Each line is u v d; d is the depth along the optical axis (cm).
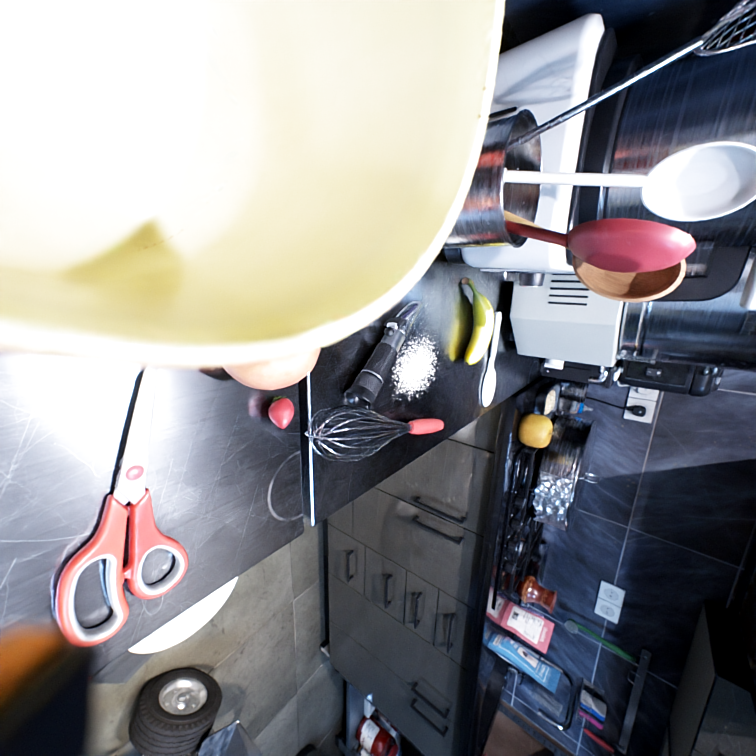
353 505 150.6
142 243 15.2
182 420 27.1
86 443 22.6
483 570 112.4
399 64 12.9
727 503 121.5
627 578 145.1
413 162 12.5
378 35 13.0
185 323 7.1
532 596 137.0
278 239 14.1
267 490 35.0
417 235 11.1
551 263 43.2
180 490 28.0
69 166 13.7
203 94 16.5
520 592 139.1
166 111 15.7
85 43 13.5
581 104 28.2
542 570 163.4
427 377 56.3
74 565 22.6
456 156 11.7
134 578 25.4
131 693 117.8
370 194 13.1
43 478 21.4
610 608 150.6
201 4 15.4
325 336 7.8
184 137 16.4
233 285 11.6
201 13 15.5
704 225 39.1
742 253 41.5
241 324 7.6
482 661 123.9
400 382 50.3
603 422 139.2
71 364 21.3
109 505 23.5
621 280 29.6
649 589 141.1
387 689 161.1
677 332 63.9
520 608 143.0
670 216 31.7
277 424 31.8
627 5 41.8
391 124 13.2
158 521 27.1
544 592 136.6
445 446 116.3
